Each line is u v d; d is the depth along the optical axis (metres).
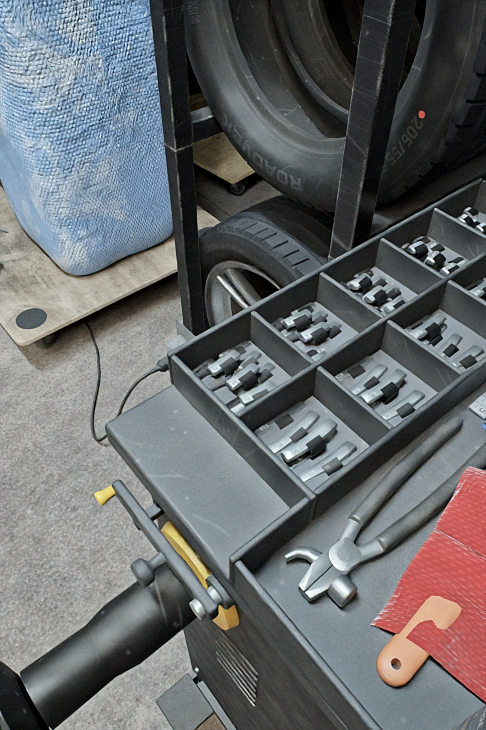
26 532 1.402
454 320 0.664
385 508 0.516
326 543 0.494
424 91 0.695
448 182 0.934
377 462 0.526
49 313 1.704
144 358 1.780
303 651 0.397
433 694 0.418
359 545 0.493
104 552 1.370
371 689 0.420
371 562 0.483
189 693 1.081
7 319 1.686
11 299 1.743
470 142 0.754
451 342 0.638
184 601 0.585
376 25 0.621
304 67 1.108
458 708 0.413
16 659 1.215
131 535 1.399
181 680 1.095
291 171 0.958
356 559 0.469
